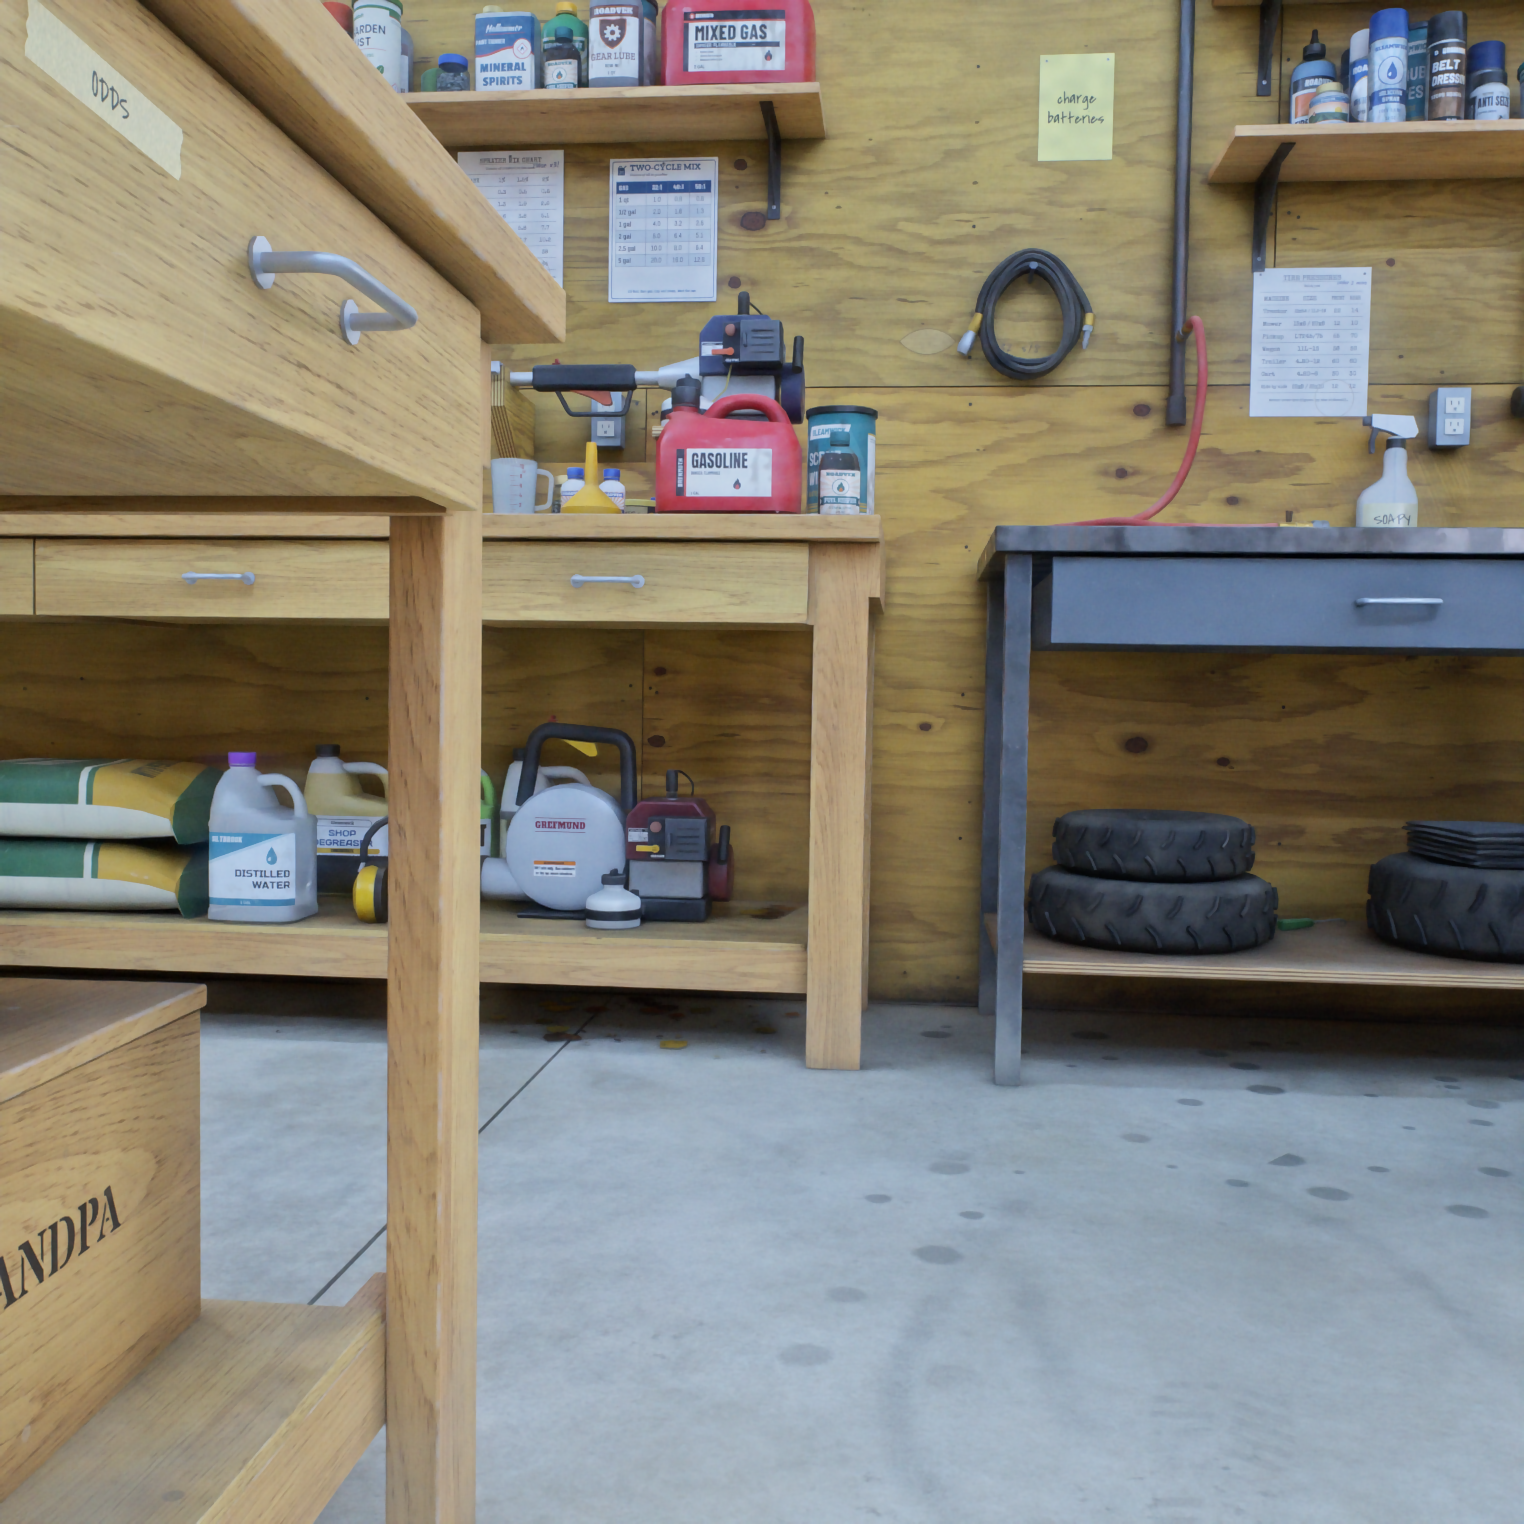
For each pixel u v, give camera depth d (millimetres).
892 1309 1475
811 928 2408
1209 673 2850
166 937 2560
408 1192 984
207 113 576
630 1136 2036
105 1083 838
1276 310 2806
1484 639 2222
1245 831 2459
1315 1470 1178
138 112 522
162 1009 897
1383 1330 1443
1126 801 2876
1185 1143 2043
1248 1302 1506
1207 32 2798
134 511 967
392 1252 987
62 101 478
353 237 728
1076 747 2881
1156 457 2842
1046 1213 1757
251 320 618
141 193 528
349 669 3021
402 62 2875
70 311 485
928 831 2917
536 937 2494
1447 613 2226
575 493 2492
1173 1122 2144
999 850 2329
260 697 3043
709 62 2687
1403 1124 2152
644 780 2970
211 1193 1781
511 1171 1880
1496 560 2216
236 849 2561
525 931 2531
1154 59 2810
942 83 2851
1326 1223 1738
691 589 2377
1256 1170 1930
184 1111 938
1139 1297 1514
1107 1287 1538
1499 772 2804
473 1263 1061
